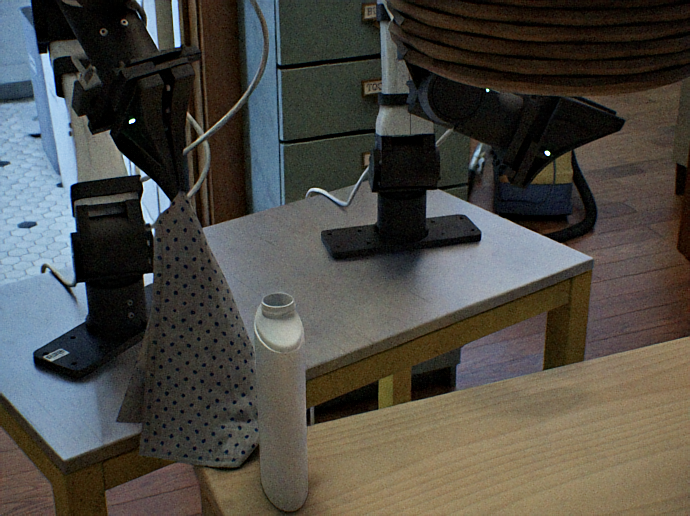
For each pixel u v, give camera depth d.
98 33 0.975
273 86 1.997
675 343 1.231
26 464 2.165
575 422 1.095
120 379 1.173
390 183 1.400
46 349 1.210
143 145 0.997
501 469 1.028
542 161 1.164
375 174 1.404
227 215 2.280
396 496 0.993
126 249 1.174
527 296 1.377
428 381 2.413
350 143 2.061
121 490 2.090
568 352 1.463
